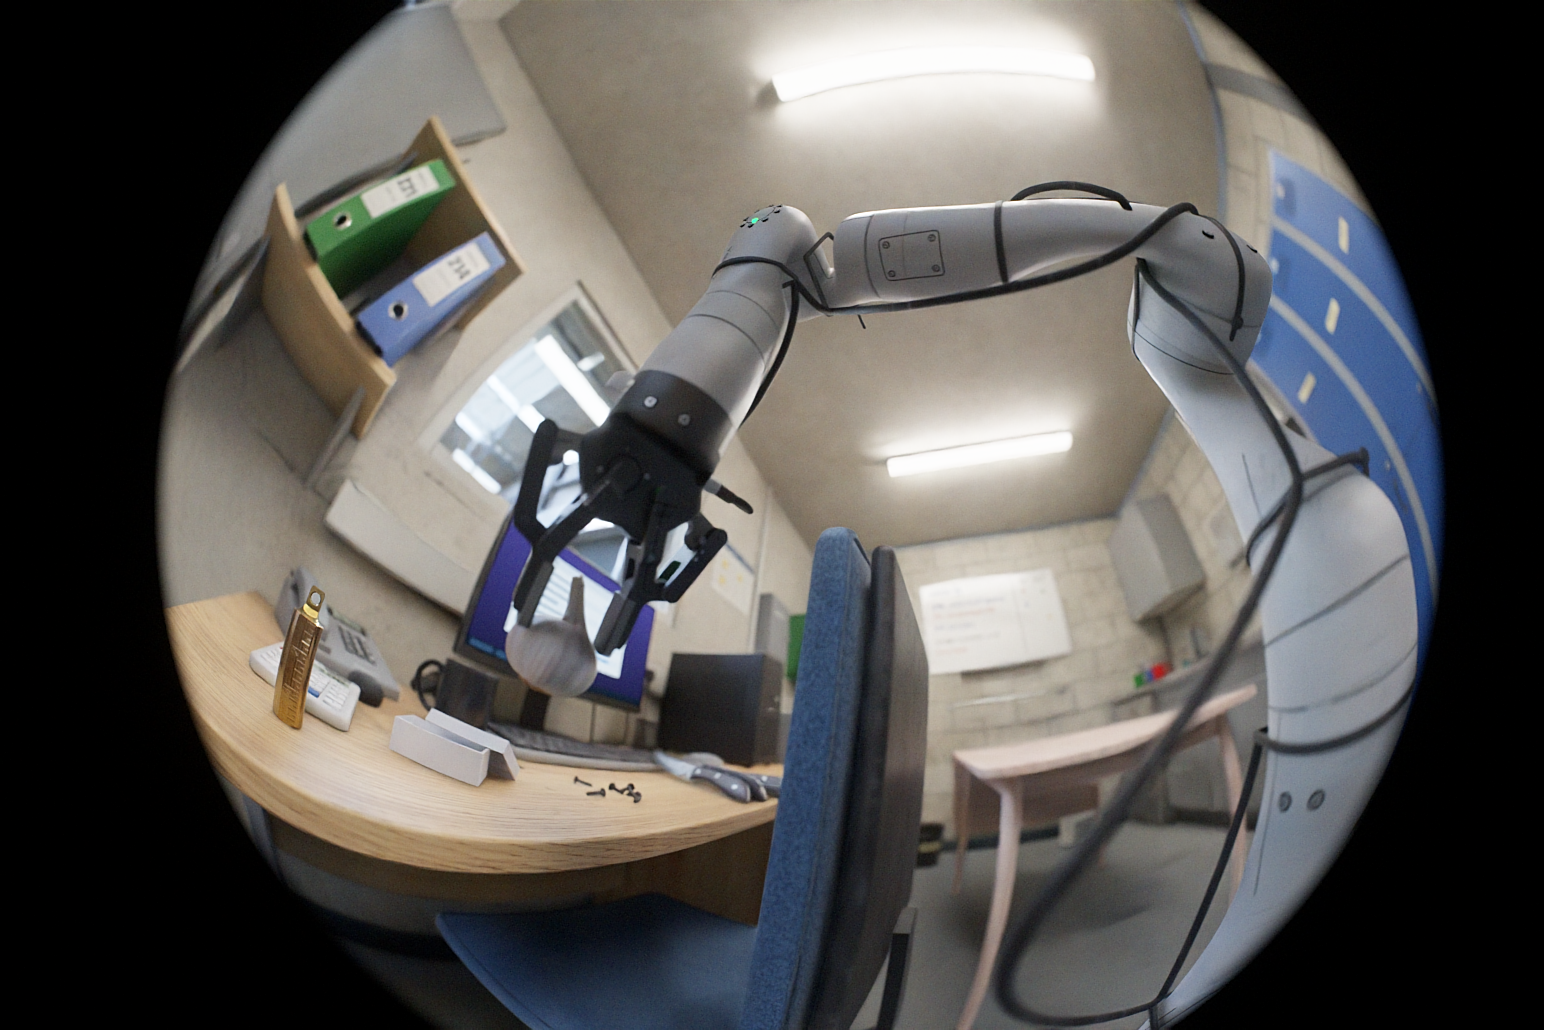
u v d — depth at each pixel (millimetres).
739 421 224
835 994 78
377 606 393
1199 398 119
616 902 332
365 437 397
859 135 891
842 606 223
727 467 1993
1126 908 378
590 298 1087
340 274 202
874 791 159
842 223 212
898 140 890
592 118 762
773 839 147
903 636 255
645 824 214
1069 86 513
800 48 611
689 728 996
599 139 845
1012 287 141
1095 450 2022
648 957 202
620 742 928
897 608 236
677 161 974
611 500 176
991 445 2045
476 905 266
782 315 235
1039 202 139
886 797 168
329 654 171
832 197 1103
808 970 95
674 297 1469
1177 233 87
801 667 205
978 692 2205
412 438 509
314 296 143
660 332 1501
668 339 199
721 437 206
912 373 1750
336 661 178
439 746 152
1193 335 114
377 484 426
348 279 240
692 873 571
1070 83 499
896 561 250
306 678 61
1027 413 1866
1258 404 65
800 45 600
